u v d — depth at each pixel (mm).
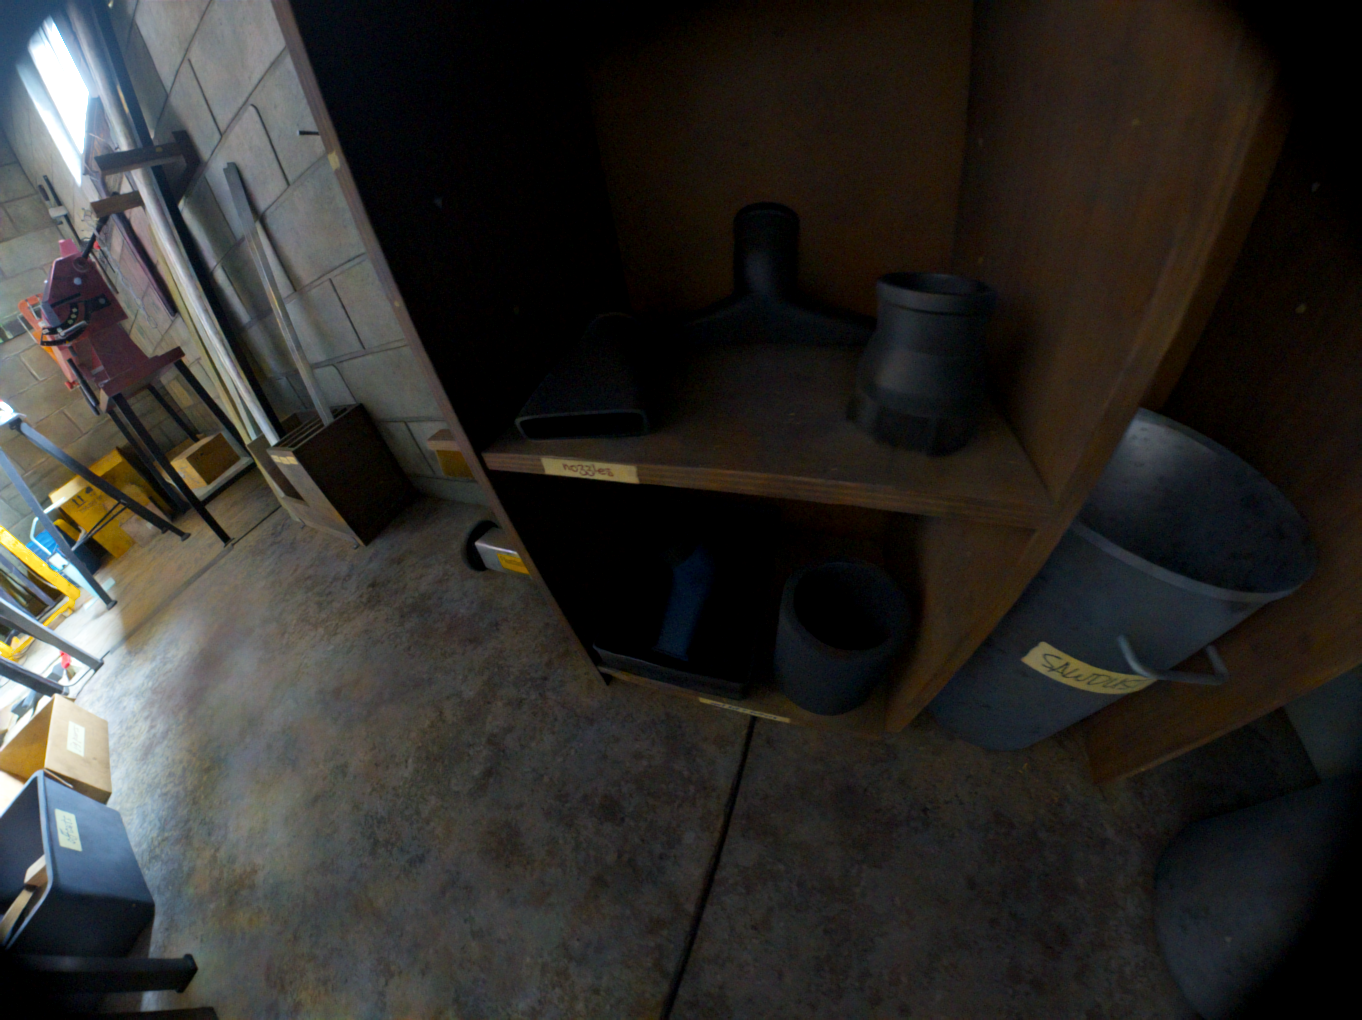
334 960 329
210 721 640
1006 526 231
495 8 217
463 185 254
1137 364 117
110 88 370
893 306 195
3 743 575
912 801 414
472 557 829
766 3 249
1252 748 280
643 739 555
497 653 713
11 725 632
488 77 241
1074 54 108
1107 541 205
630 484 622
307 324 845
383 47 162
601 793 501
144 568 1294
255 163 541
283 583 993
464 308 286
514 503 380
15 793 391
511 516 378
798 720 471
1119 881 261
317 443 882
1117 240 115
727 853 418
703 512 764
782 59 283
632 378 291
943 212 327
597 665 585
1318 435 147
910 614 383
